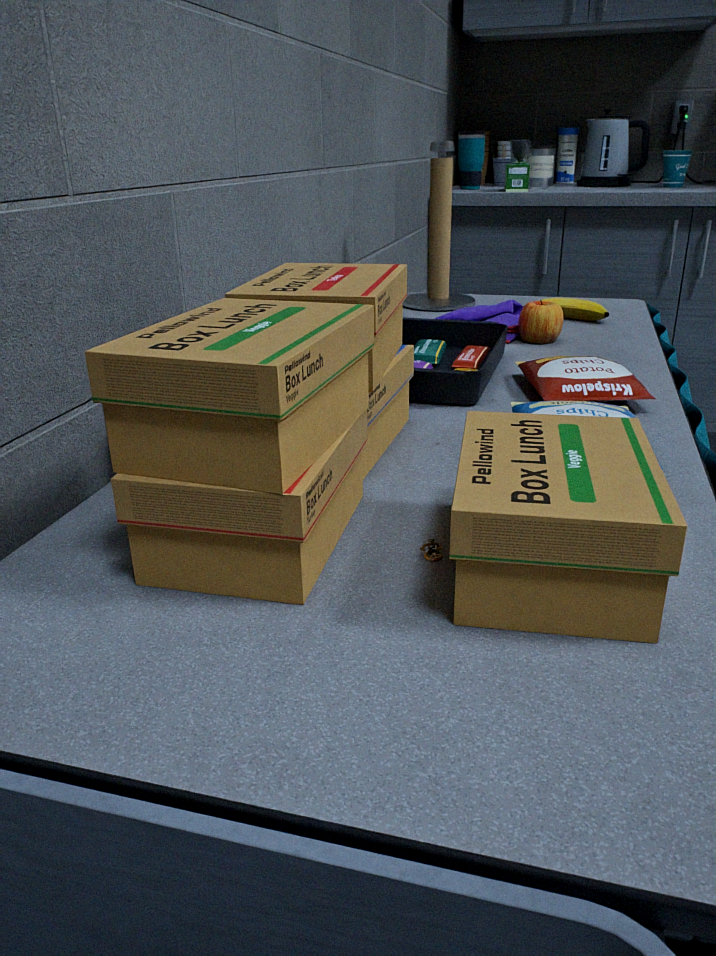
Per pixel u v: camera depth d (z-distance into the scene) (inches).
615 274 96.18
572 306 57.76
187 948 15.77
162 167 35.55
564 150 108.78
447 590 23.36
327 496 23.79
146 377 20.83
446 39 99.60
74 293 30.14
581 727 17.80
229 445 21.04
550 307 50.63
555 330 51.01
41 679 19.78
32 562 25.42
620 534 19.42
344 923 14.17
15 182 26.44
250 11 42.97
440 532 26.85
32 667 20.25
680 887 13.95
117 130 31.89
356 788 16.24
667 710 18.28
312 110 54.04
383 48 70.53
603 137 100.01
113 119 31.55
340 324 23.72
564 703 18.57
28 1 26.23
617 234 94.29
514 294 100.49
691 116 105.20
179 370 20.40
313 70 53.48
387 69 72.59
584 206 94.17
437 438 35.42
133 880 15.41
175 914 15.45
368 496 29.71
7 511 27.60
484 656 20.33
